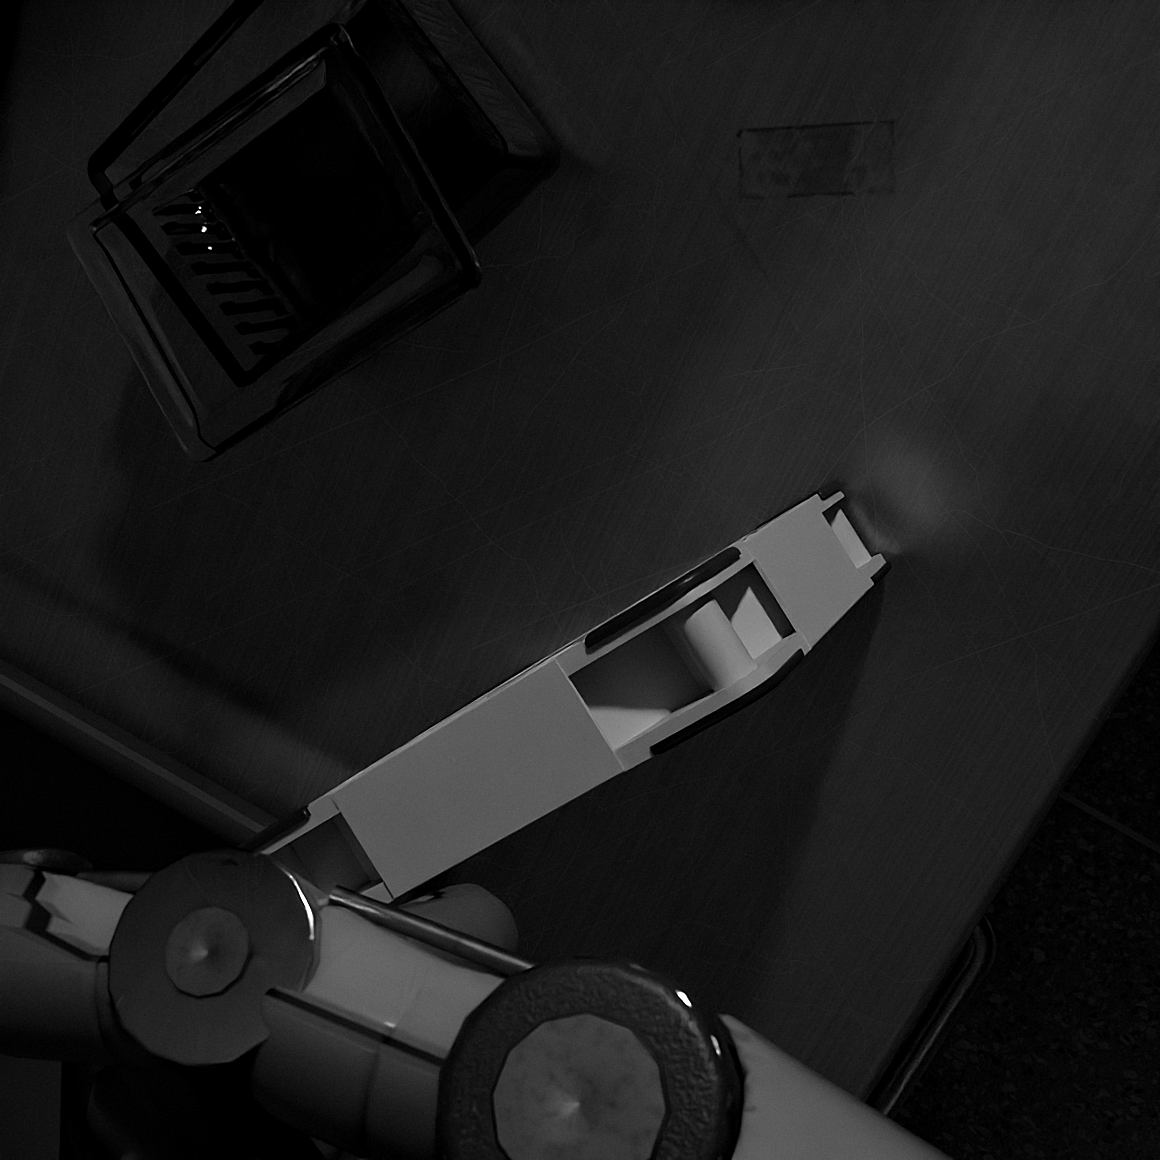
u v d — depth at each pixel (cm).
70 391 46.2
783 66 37.5
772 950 41.9
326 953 13.6
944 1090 135.2
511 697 29.7
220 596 45.8
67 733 44.2
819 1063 42.0
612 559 41.3
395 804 31.0
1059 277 36.2
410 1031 13.1
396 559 43.6
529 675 29.4
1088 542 37.1
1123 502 36.7
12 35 44.6
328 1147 19.9
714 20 37.8
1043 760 38.5
